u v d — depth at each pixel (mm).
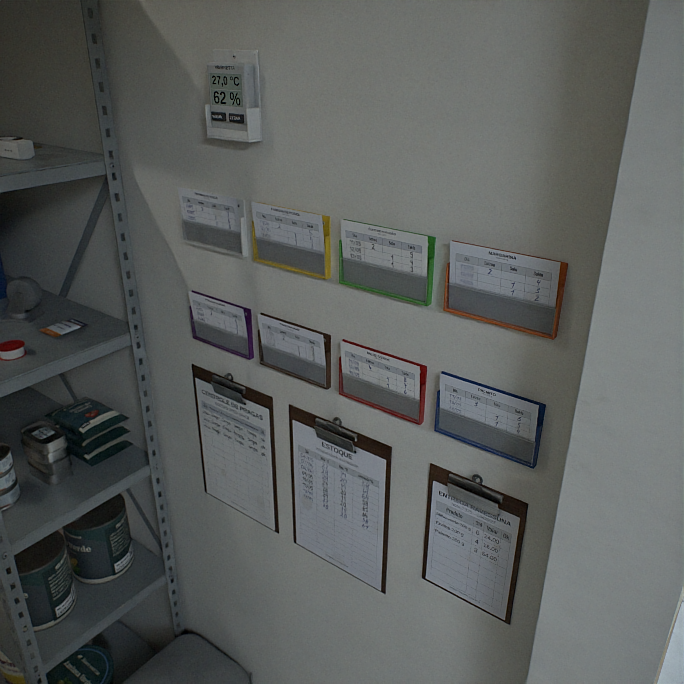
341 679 1419
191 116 1112
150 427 1499
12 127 1478
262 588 1492
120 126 1239
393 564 1185
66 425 1509
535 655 913
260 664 1619
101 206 1348
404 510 1120
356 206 964
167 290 1326
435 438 1022
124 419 1537
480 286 871
